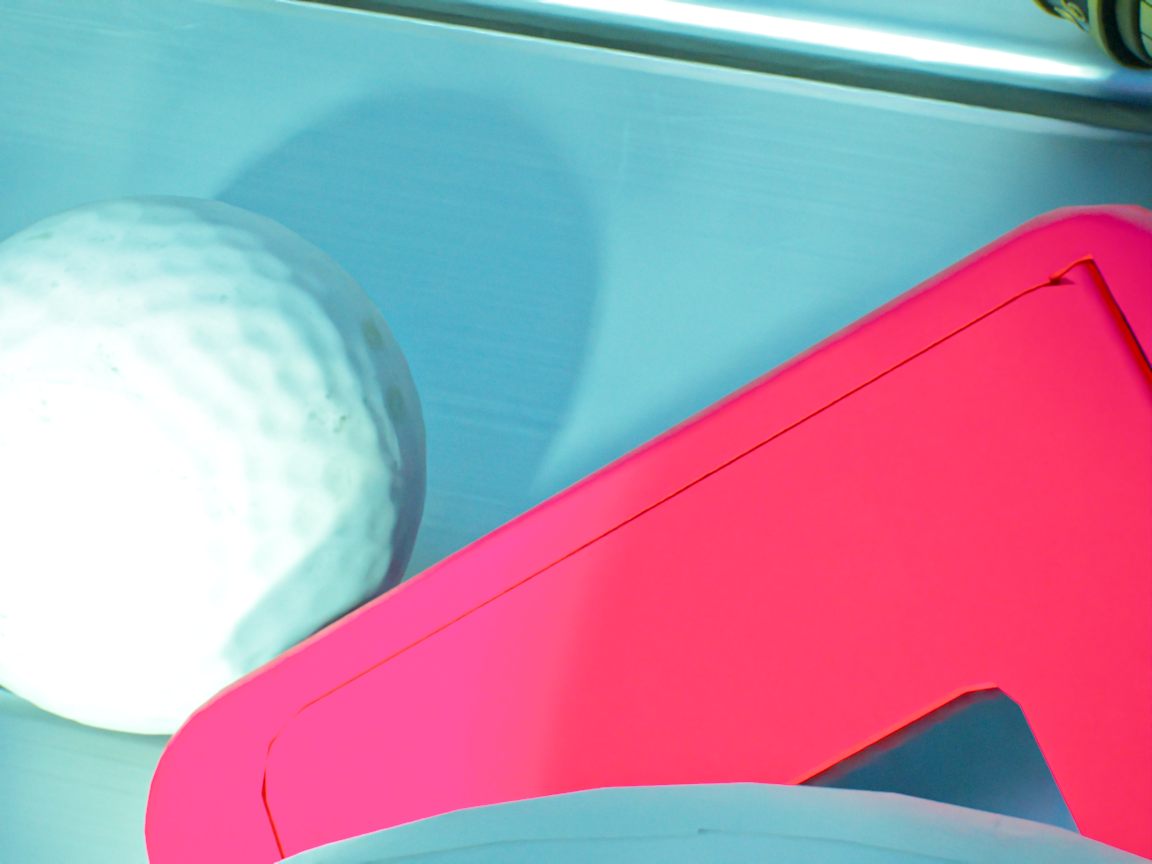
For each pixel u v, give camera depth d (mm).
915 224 296
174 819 240
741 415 232
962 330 226
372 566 259
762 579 226
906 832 128
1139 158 297
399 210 304
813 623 223
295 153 309
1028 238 227
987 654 217
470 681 233
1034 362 223
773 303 294
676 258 298
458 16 321
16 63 318
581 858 86
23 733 281
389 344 264
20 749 281
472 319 297
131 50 317
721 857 86
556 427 290
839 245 296
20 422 249
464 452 290
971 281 228
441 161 306
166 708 258
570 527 234
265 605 252
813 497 227
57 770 279
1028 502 220
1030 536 219
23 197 310
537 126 307
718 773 222
